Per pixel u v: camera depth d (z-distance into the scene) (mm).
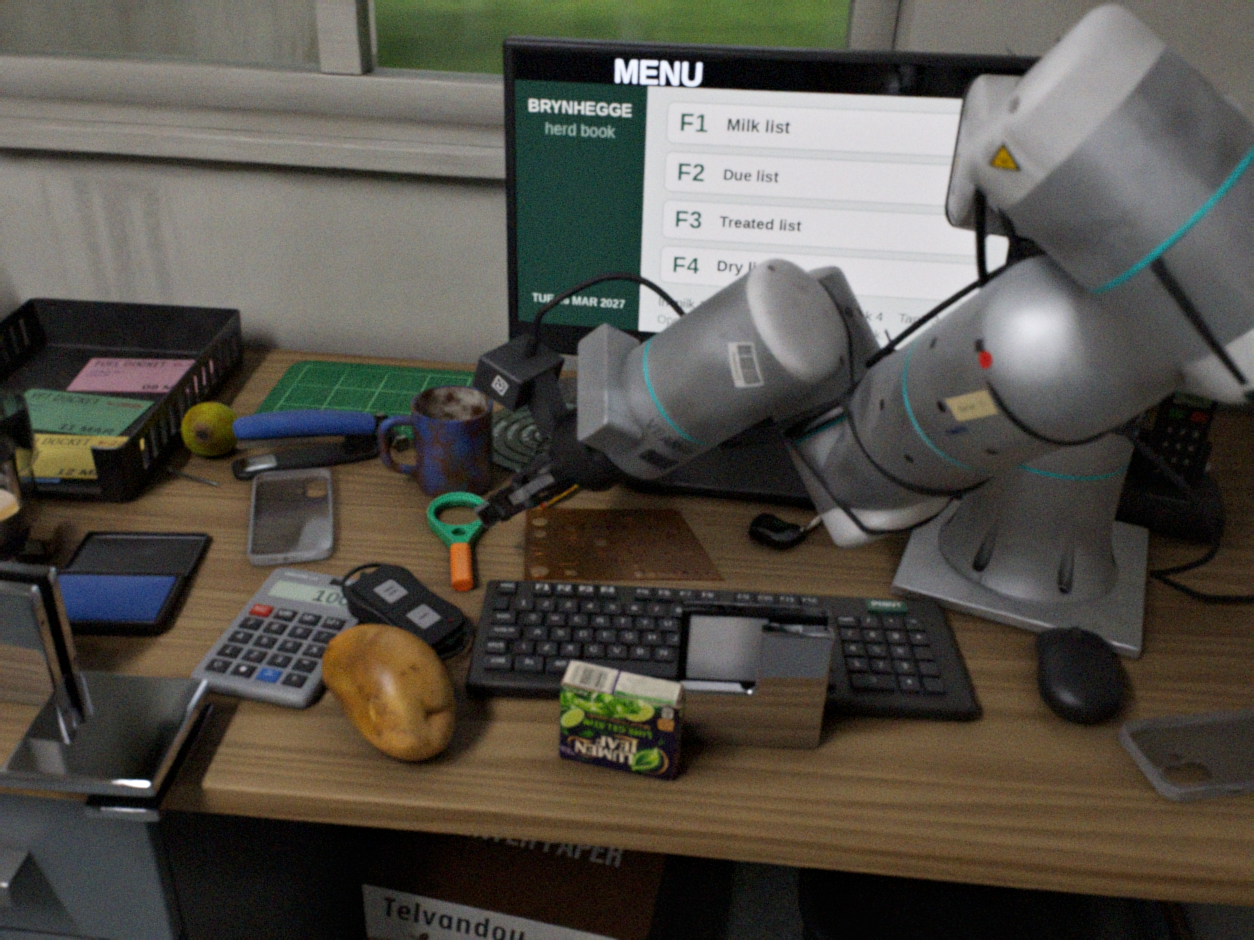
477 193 1357
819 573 1073
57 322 1419
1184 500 1151
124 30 3392
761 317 786
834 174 1091
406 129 1379
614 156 1118
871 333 901
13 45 2849
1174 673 967
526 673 913
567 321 1197
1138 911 1531
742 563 1083
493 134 1375
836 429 872
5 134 1342
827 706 901
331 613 970
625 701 810
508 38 1093
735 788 837
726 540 1115
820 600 1010
